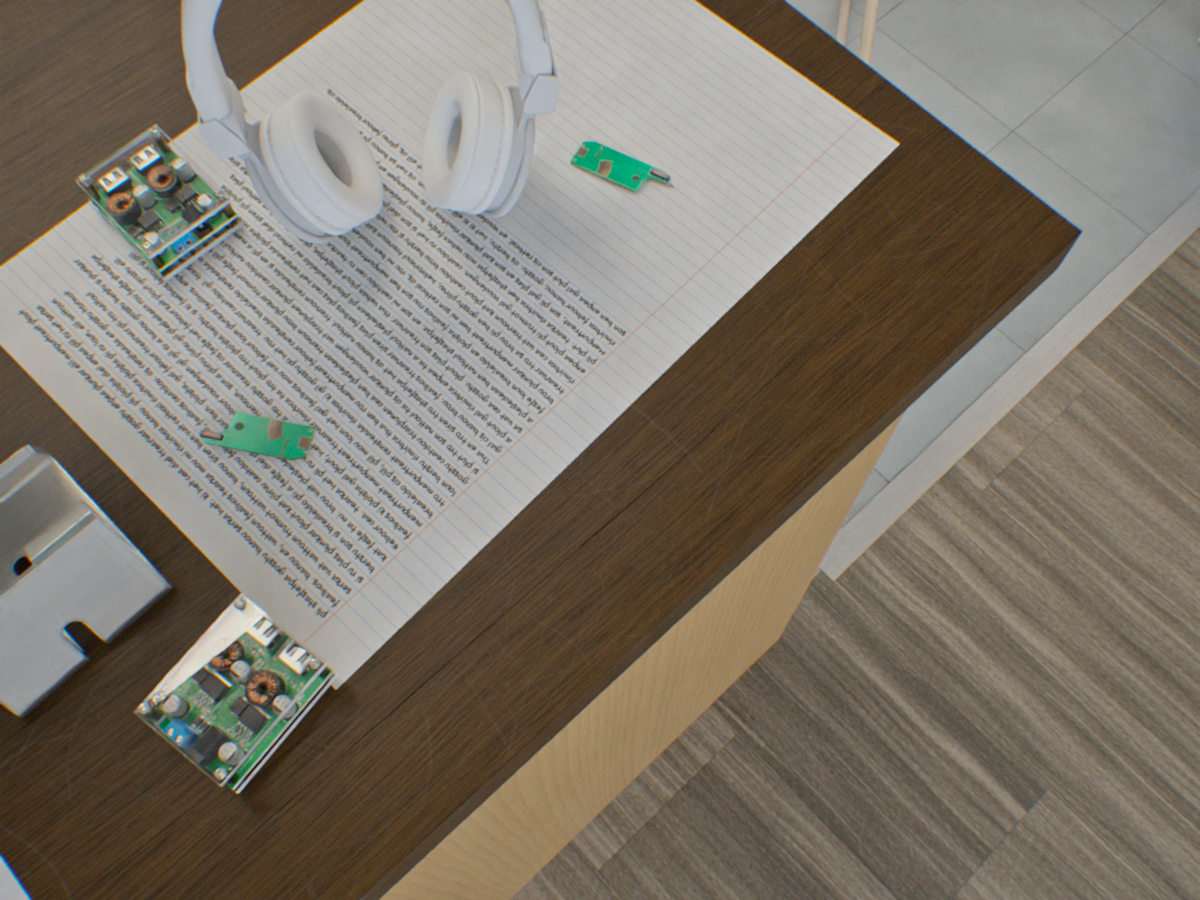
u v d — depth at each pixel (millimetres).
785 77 654
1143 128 1839
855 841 1392
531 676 513
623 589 530
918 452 1603
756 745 1437
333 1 673
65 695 507
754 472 555
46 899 473
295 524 541
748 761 1429
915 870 1380
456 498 547
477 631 521
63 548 486
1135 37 1916
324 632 520
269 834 485
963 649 1490
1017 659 1486
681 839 1390
